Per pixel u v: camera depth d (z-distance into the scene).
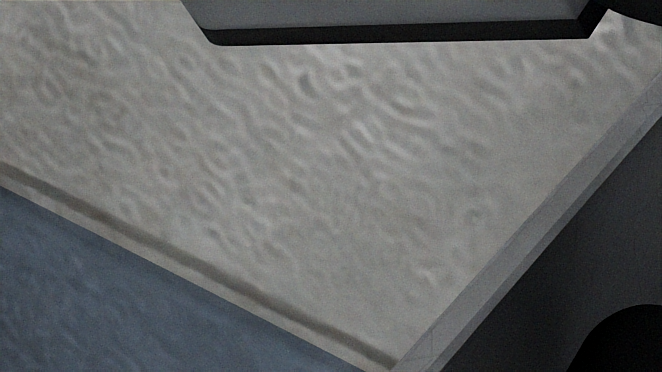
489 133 0.224
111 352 0.280
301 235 0.249
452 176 0.230
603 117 0.215
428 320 0.243
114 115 0.258
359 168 0.238
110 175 0.264
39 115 0.266
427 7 0.120
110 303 0.276
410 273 0.241
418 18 0.121
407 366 0.144
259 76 0.241
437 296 0.240
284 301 0.256
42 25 0.258
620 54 0.210
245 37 0.134
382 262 0.243
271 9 0.129
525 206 0.226
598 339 0.171
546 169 0.222
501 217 0.229
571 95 0.216
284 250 0.252
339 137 0.238
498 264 0.155
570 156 0.219
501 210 0.229
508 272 0.154
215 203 0.255
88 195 0.268
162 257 0.265
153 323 0.272
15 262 0.283
